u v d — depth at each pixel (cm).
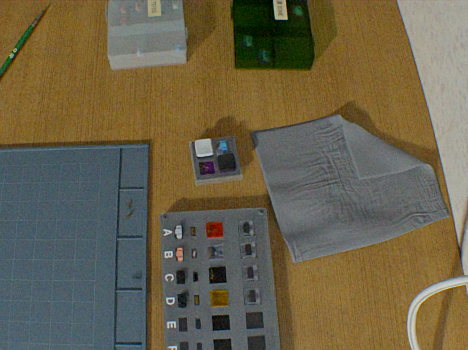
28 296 51.6
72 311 51.1
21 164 57.6
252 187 57.1
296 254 53.6
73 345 49.8
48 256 53.4
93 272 52.8
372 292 52.5
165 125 60.0
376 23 66.8
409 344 50.3
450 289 52.6
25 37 64.5
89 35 65.2
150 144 59.0
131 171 57.4
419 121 60.8
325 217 55.4
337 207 55.8
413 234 55.1
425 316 51.5
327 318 51.4
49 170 57.3
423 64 62.2
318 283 52.9
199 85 62.2
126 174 57.3
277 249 54.3
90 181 56.9
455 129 54.9
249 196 56.6
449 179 56.9
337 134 59.8
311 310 51.8
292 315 51.6
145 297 51.7
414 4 63.1
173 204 56.2
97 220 55.1
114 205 55.8
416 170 58.1
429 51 60.1
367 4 68.1
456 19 52.3
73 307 51.3
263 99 61.6
